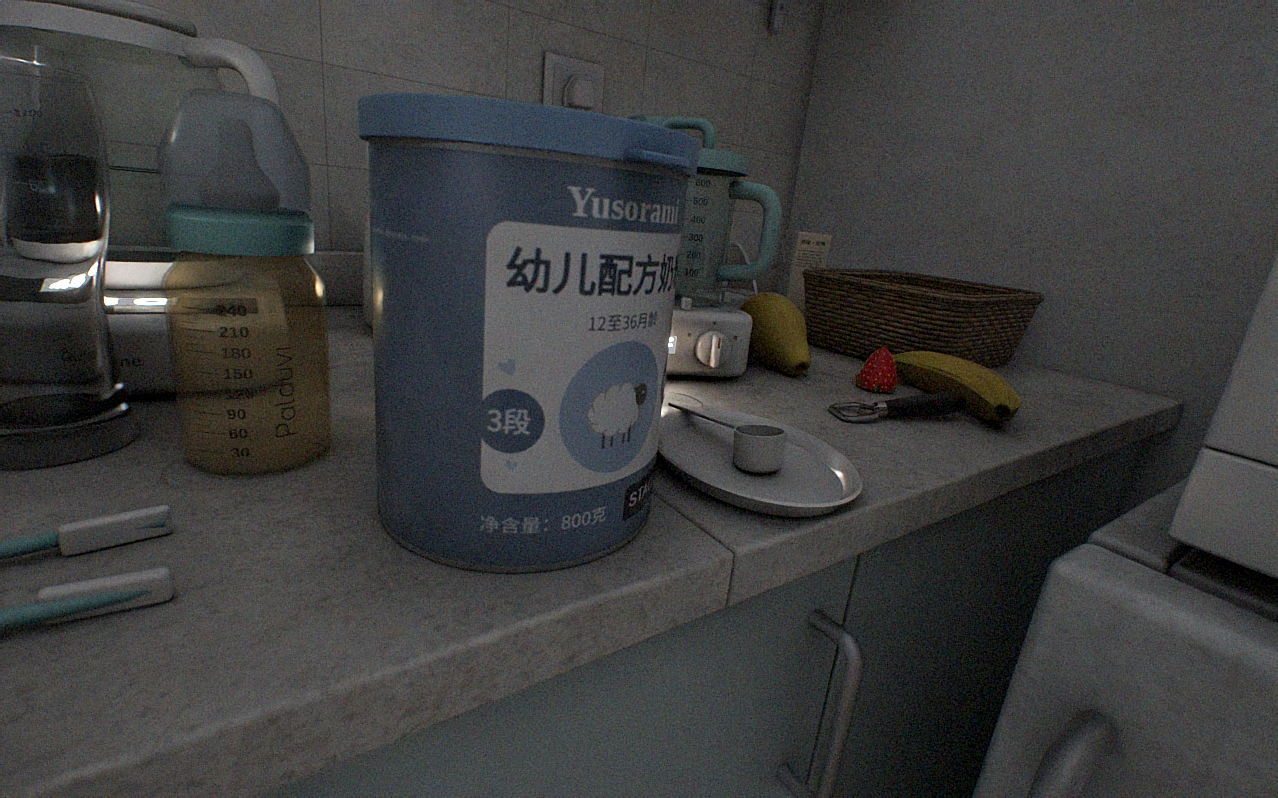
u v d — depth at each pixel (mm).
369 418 370
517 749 250
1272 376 255
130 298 390
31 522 234
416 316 211
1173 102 639
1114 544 313
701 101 894
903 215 896
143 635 185
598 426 227
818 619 354
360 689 178
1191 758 253
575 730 268
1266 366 257
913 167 878
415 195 199
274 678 174
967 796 678
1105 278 700
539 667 217
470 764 238
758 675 343
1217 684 244
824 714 409
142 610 195
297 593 210
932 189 858
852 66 945
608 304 214
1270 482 259
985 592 520
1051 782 258
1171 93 640
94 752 148
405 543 241
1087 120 702
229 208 256
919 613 450
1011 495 489
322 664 181
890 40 890
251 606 202
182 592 205
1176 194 643
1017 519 513
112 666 173
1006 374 685
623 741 290
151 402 360
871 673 432
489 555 229
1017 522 515
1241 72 596
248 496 269
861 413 483
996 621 559
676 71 856
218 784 162
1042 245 750
